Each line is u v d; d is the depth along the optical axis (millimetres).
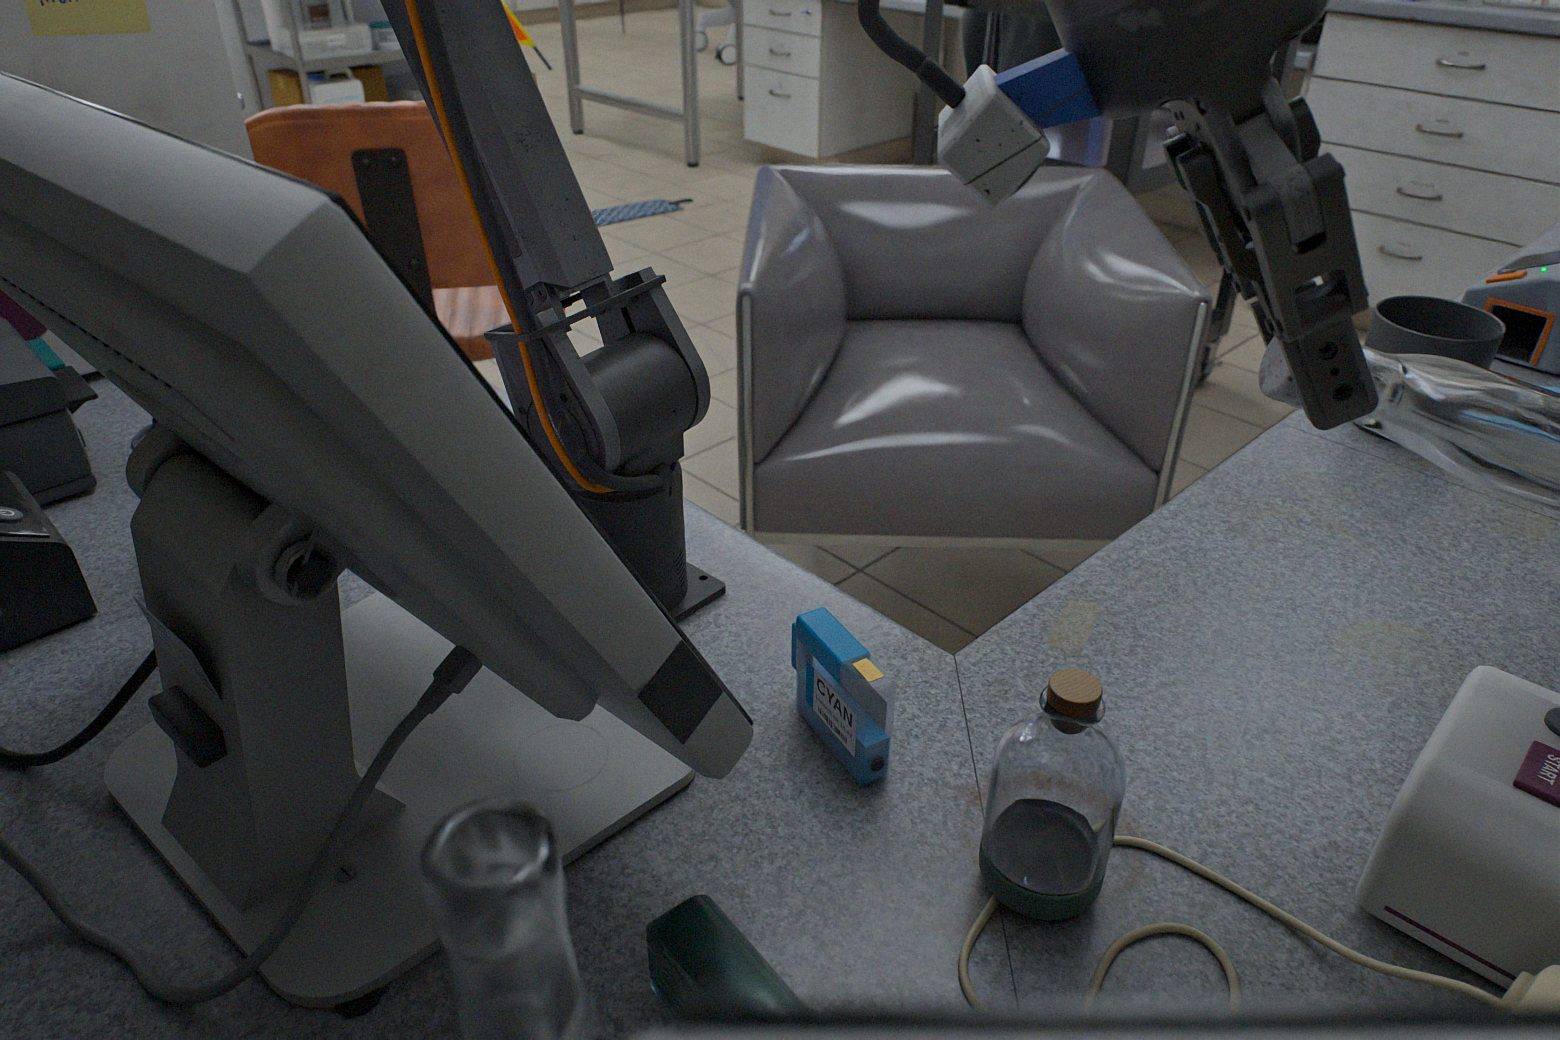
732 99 5952
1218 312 2884
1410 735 538
